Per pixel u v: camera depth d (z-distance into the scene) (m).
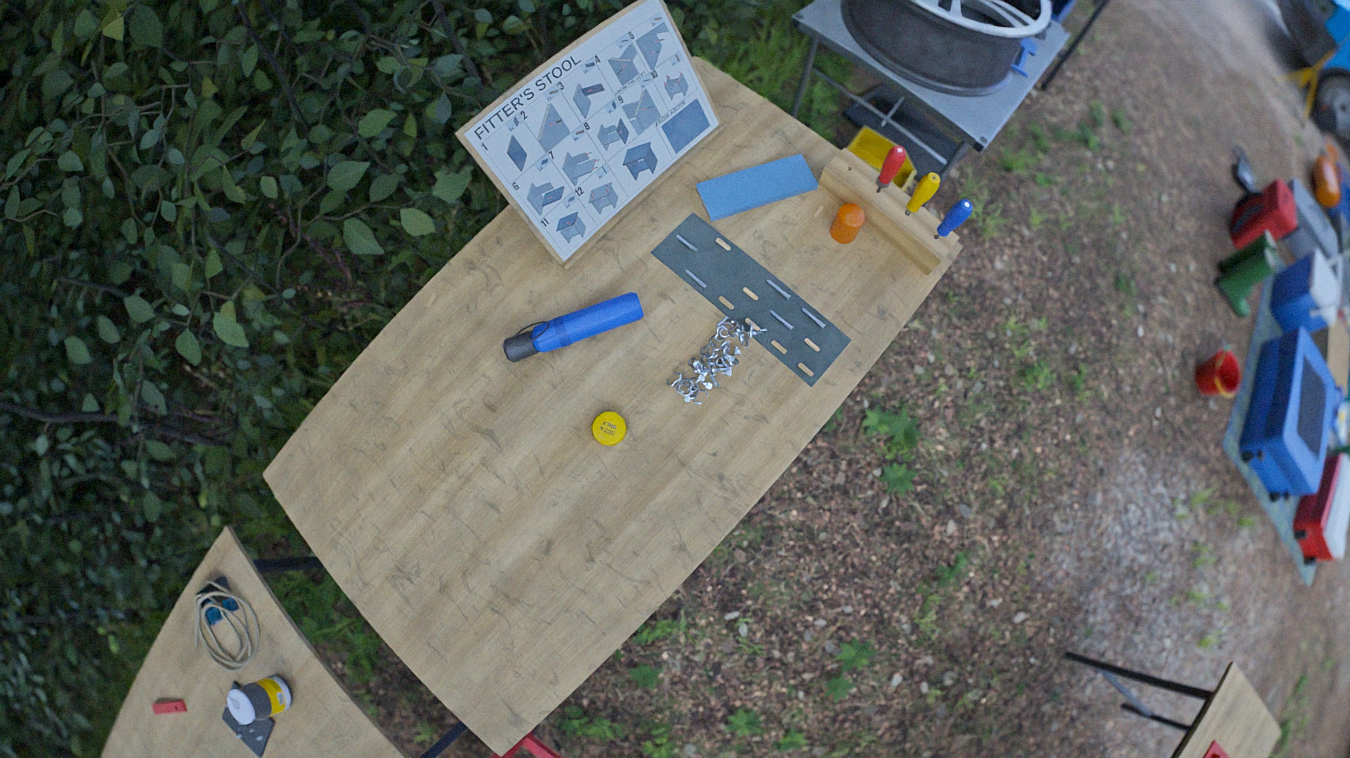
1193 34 2.375
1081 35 1.701
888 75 1.196
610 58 0.842
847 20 1.231
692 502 0.886
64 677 0.793
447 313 0.969
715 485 0.893
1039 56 1.247
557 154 0.868
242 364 1.053
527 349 0.909
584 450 0.907
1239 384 1.549
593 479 0.895
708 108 1.016
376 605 0.830
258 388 1.131
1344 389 1.485
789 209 1.022
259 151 0.993
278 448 1.467
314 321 1.286
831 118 1.933
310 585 1.506
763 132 1.069
